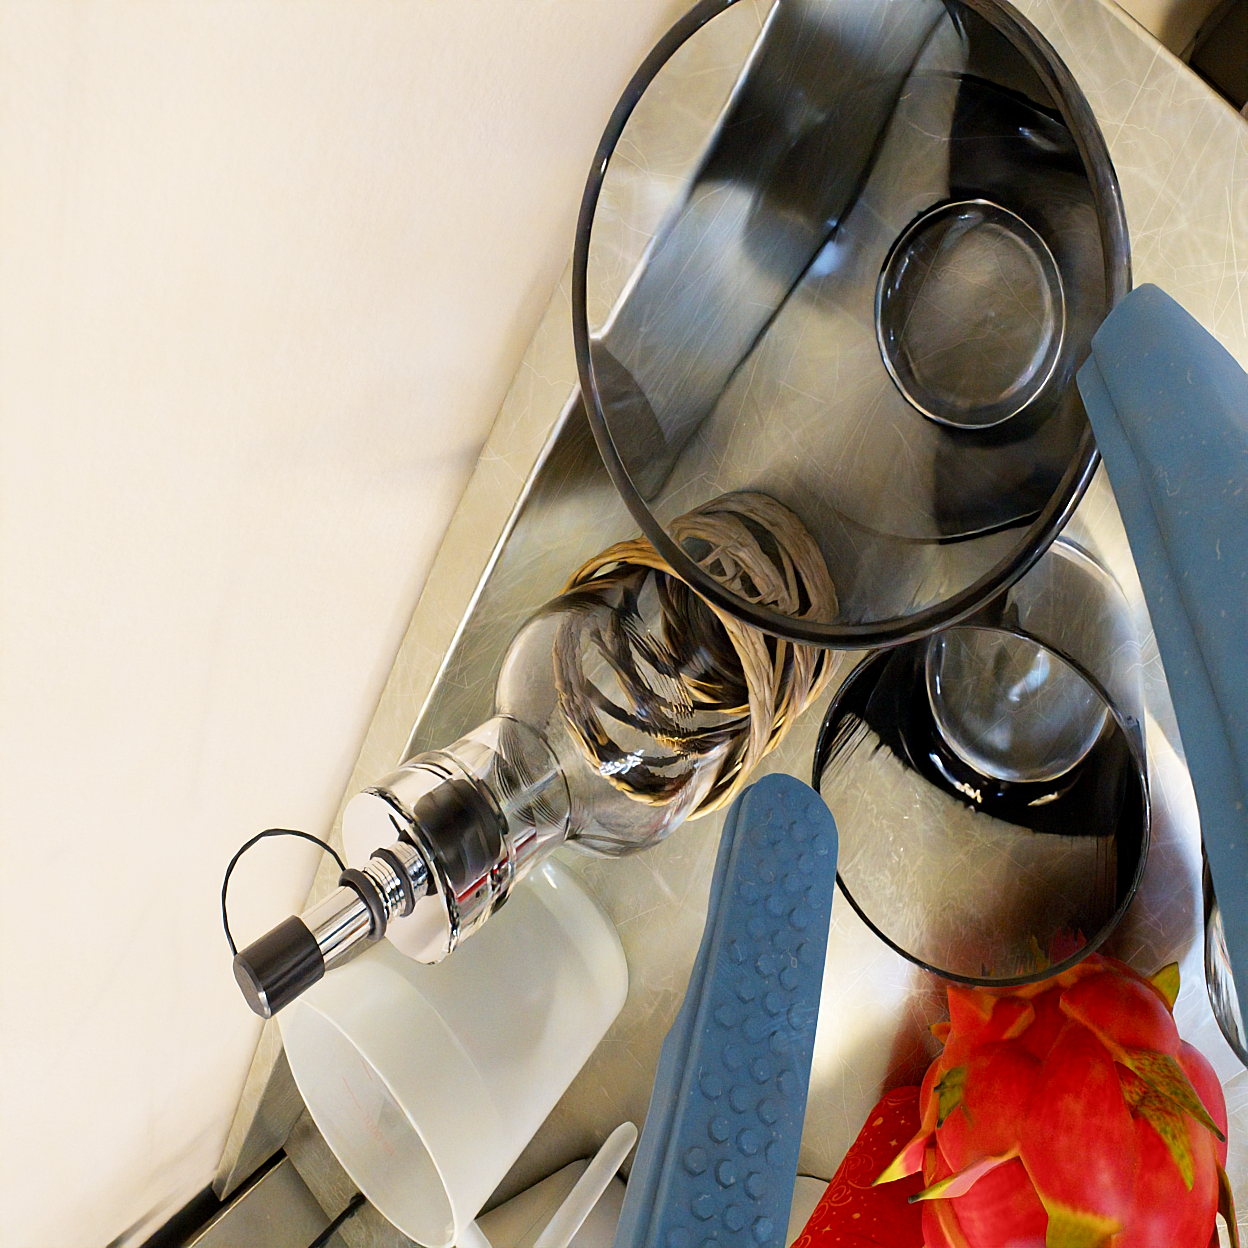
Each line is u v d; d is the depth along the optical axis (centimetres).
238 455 16.3
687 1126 8.6
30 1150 32.6
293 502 19.0
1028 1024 21.0
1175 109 18.1
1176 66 17.8
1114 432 6.0
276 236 13.2
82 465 12.8
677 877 35.9
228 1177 73.5
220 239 12.3
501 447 21.6
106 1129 39.9
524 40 14.4
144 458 14.0
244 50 10.2
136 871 24.1
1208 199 18.3
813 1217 27.0
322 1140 78.2
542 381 20.2
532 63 15.0
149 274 11.5
